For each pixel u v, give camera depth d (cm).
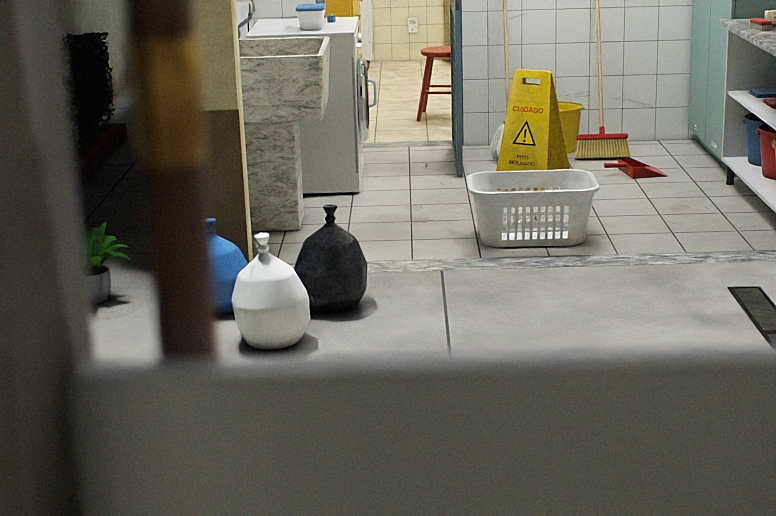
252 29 659.9
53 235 58.6
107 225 625.7
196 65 60.0
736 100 635.1
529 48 747.9
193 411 59.8
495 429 59.9
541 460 60.4
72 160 62.2
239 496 61.1
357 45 650.6
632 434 60.0
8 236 52.0
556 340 463.1
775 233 578.4
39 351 55.9
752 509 61.1
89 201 670.3
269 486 61.0
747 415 59.6
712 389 59.2
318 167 660.8
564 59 749.7
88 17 888.9
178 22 58.6
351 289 490.3
